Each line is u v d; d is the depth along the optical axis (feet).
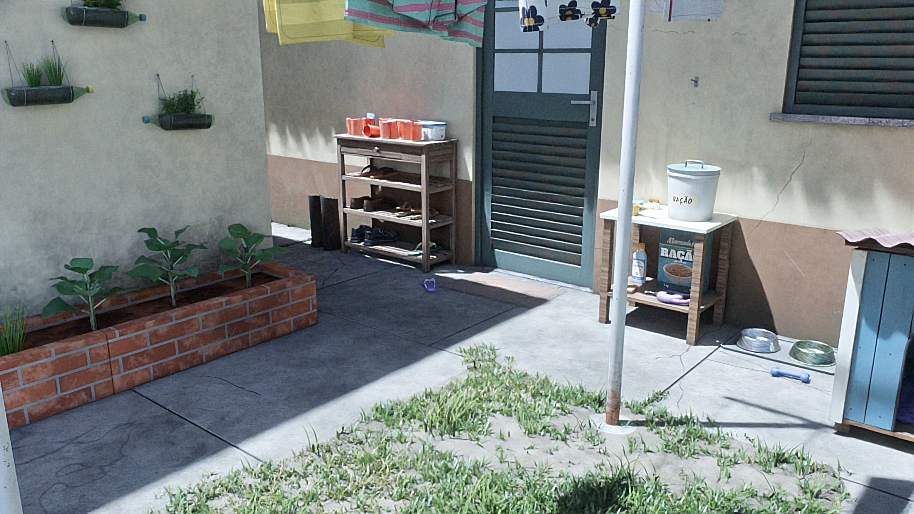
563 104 13.496
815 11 10.581
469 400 9.298
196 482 7.591
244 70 11.903
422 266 14.956
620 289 8.319
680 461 7.995
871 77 10.336
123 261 10.850
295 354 10.860
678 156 12.144
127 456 8.082
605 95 12.757
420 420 8.886
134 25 10.408
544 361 10.623
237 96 11.881
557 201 14.051
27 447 8.264
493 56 14.272
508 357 10.634
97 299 10.639
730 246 11.755
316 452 8.164
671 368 10.392
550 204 14.110
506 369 10.341
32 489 7.463
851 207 10.652
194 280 11.572
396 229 16.623
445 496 7.149
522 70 13.963
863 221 10.588
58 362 8.922
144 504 7.217
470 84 14.551
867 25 10.225
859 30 10.323
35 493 7.395
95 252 10.506
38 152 9.702
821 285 11.088
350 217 17.530
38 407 8.825
